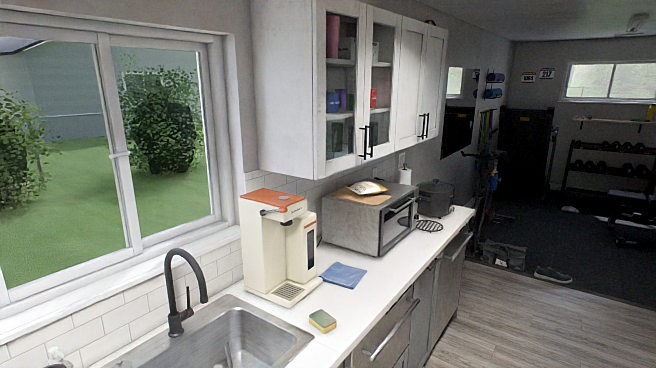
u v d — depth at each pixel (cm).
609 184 569.6
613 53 531.2
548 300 310.2
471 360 244.0
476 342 260.6
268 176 171.3
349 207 188.0
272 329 138.7
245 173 159.0
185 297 144.2
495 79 472.1
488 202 441.7
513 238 427.4
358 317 141.7
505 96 608.2
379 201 189.0
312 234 156.2
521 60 597.5
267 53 147.2
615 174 533.2
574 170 560.5
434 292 219.1
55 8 95.9
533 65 589.7
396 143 205.4
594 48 541.9
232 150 159.8
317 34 132.7
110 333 121.9
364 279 168.4
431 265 207.1
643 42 510.8
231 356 148.0
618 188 564.5
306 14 132.4
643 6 298.5
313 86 138.3
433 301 220.7
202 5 129.8
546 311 295.7
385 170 275.1
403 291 164.0
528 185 589.5
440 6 293.0
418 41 208.0
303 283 157.9
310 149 146.1
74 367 114.5
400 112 202.7
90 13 102.5
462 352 251.0
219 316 142.2
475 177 530.3
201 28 130.9
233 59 146.3
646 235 437.4
